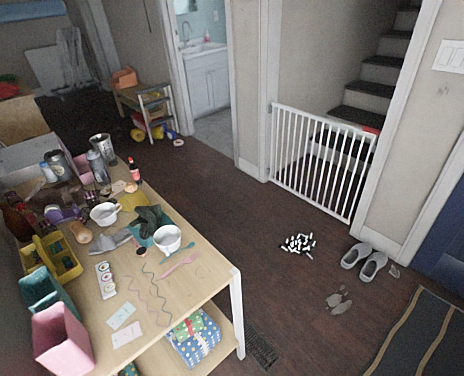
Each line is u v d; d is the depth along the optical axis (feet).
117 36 11.803
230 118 12.019
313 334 4.698
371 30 8.416
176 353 3.961
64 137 11.743
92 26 14.332
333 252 6.009
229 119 11.944
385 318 4.814
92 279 3.058
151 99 10.378
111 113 13.538
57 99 15.892
